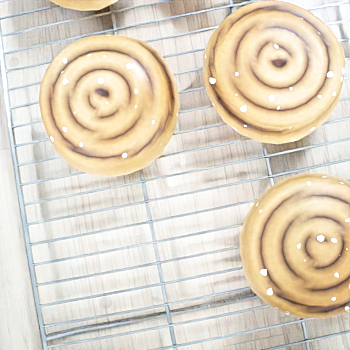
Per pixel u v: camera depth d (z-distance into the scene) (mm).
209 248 397
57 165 413
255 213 353
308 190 349
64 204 407
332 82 360
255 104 359
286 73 358
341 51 367
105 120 360
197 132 413
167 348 367
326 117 374
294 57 363
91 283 395
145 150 361
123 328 388
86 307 392
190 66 423
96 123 359
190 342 368
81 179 410
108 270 396
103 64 367
